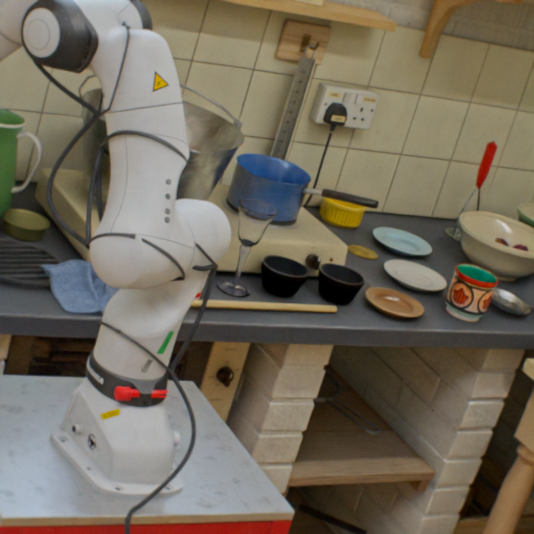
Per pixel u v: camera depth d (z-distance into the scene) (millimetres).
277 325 2595
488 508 3607
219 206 2854
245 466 2178
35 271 2463
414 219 3421
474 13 3262
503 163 3500
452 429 3041
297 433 2807
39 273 2470
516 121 3458
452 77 3303
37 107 2839
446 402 3063
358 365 3344
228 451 2207
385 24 3034
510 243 3297
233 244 2718
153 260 1913
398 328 2745
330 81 3148
